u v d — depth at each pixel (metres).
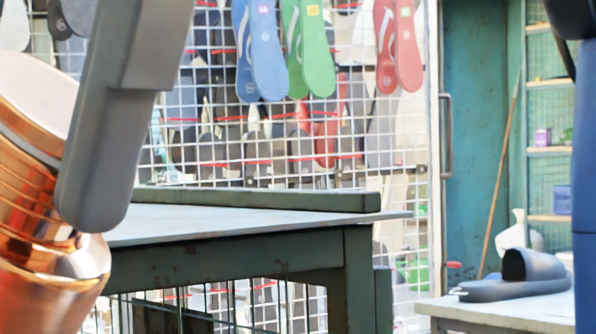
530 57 8.281
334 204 0.999
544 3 0.705
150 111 0.359
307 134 3.676
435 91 3.877
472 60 8.329
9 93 0.367
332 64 3.506
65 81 0.408
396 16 3.609
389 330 0.995
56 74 0.408
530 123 8.347
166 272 0.879
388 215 0.960
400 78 3.639
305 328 3.723
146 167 3.527
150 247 0.871
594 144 0.711
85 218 0.356
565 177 8.115
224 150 3.651
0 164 0.370
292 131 3.658
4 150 0.366
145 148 3.517
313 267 0.945
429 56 3.853
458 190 8.376
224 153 3.653
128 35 0.333
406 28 3.636
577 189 0.718
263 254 0.920
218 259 0.900
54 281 0.378
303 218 0.952
